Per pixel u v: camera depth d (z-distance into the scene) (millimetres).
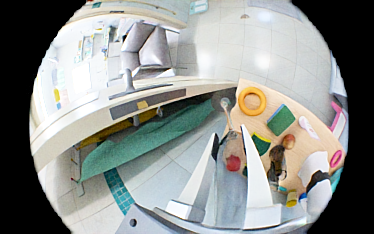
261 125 269
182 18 706
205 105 918
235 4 311
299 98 445
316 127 100
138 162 431
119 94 149
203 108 894
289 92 516
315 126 104
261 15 252
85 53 811
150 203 267
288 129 197
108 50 1179
